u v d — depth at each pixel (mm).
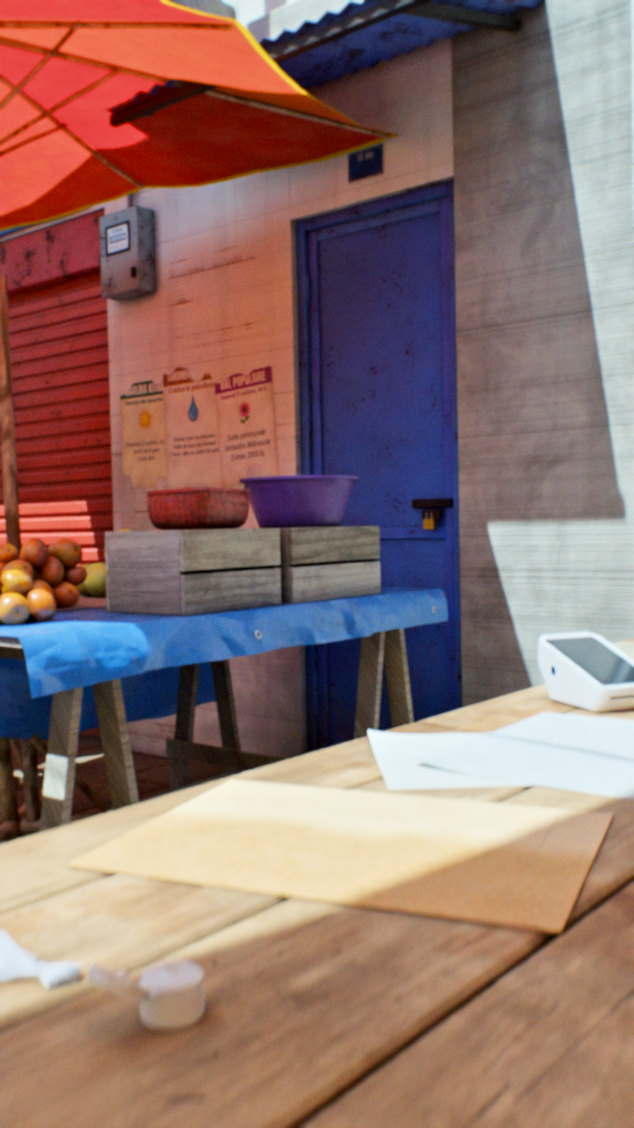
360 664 3024
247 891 600
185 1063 409
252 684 3979
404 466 3561
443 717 1129
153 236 4212
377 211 3556
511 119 3184
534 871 618
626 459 2996
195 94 3128
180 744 3424
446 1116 370
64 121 3455
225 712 3618
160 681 3572
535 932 532
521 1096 382
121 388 4395
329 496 2791
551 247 3117
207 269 4041
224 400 4008
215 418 4043
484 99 3241
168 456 4222
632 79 2939
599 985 471
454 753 943
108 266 4265
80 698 2142
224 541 2476
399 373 3559
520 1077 395
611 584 3040
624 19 2946
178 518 2490
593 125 3018
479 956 504
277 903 589
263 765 3189
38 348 4903
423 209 3457
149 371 4278
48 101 3329
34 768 3172
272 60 2911
